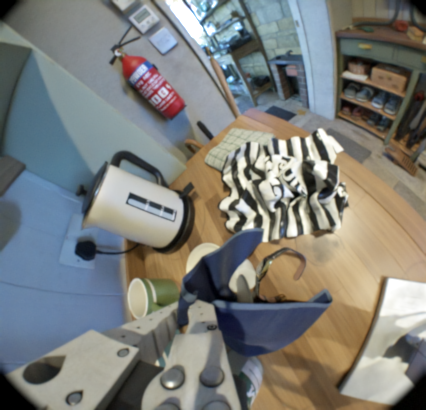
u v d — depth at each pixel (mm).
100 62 283
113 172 198
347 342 75
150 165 335
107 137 255
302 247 173
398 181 521
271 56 1204
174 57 388
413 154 414
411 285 52
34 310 76
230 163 268
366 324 73
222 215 278
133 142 295
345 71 611
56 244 181
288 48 927
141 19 226
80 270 199
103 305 190
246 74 1746
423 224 67
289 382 80
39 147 170
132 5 175
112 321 179
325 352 84
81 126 207
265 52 1211
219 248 228
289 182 163
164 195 277
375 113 634
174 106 451
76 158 243
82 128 211
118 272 277
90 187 174
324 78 745
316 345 96
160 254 332
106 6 145
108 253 270
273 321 85
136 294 220
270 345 91
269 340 84
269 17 709
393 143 556
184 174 418
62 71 116
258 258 203
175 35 322
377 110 545
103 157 280
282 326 87
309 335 108
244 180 260
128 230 218
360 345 62
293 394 64
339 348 77
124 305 227
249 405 50
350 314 93
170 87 410
